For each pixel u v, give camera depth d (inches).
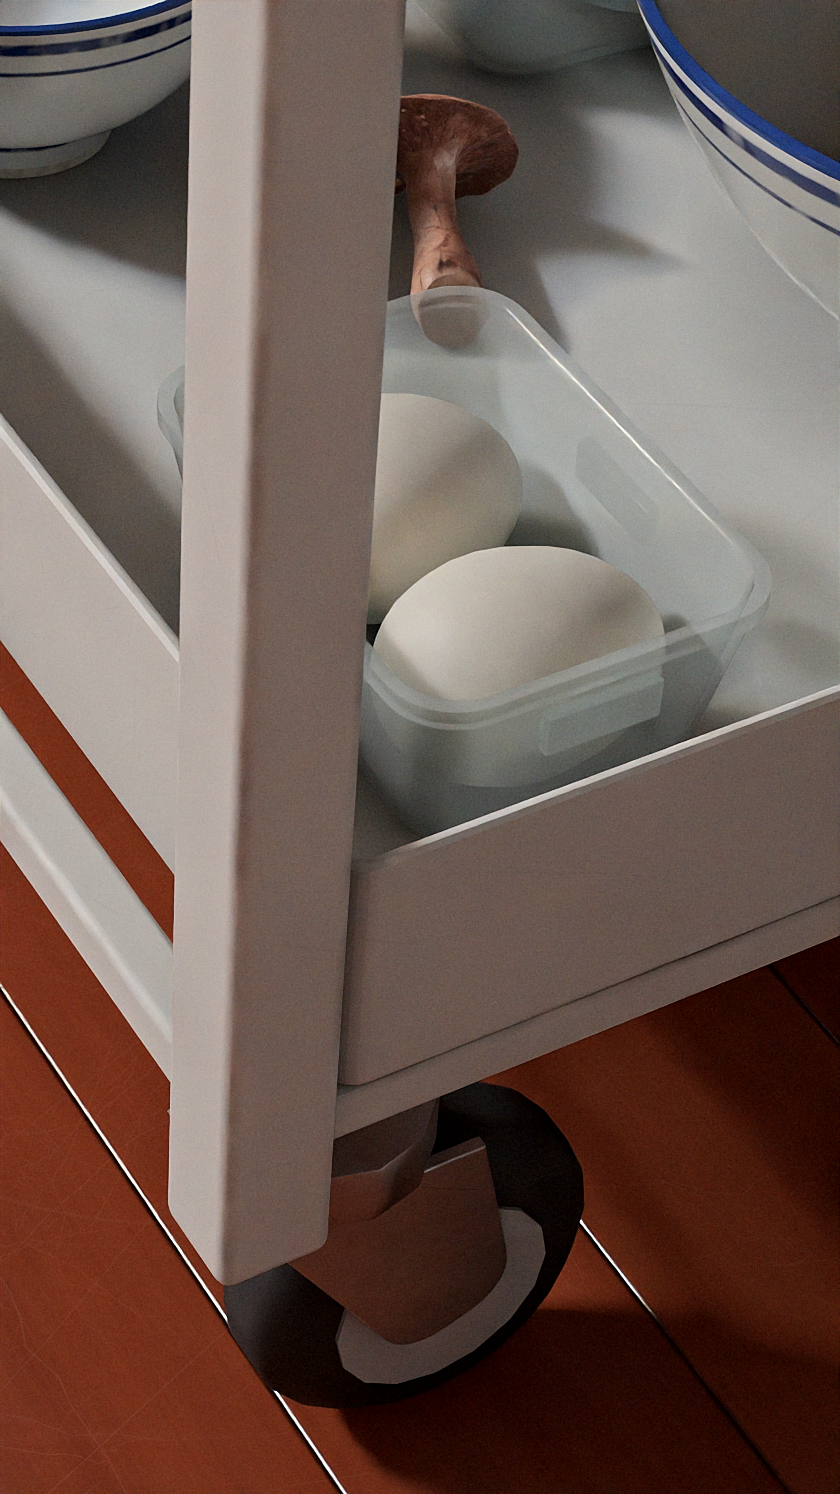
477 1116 28.55
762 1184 32.01
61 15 33.58
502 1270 29.00
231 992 24.05
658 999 26.88
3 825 27.58
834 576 29.60
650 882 25.86
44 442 30.23
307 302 20.54
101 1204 31.44
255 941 23.77
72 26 30.29
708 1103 32.64
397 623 26.76
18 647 28.27
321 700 22.66
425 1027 25.56
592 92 34.30
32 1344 30.36
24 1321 30.52
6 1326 30.47
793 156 27.87
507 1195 28.72
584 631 26.61
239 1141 25.01
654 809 25.36
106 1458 29.60
